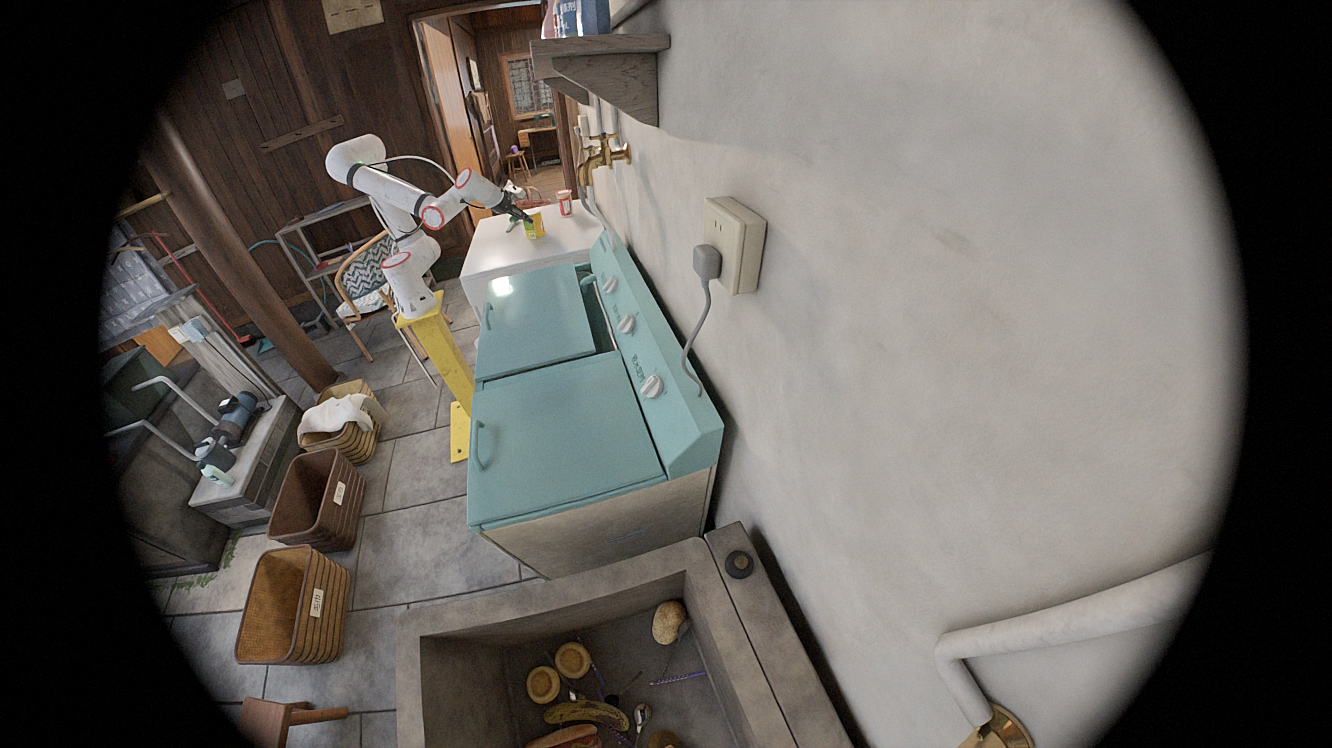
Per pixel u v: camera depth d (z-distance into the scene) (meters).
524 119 5.072
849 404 0.277
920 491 0.213
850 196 0.219
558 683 0.521
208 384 1.073
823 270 0.270
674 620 0.602
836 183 0.227
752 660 0.375
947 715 0.182
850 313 0.253
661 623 0.601
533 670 0.537
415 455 1.458
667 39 0.393
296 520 1.006
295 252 1.975
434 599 0.999
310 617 0.719
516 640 0.542
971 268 0.149
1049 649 0.113
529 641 0.582
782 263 0.324
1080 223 0.092
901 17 0.130
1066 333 0.108
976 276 0.148
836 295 0.263
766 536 0.526
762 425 0.456
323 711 0.577
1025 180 0.109
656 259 0.777
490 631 0.437
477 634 0.434
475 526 0.475
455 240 2.539
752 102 0.287
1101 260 0.088
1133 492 0.083
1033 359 0.126
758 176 0.319
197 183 0.728
